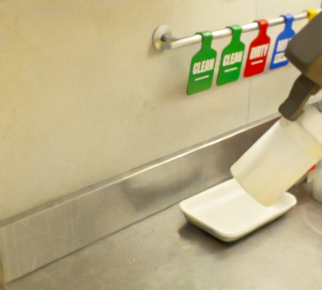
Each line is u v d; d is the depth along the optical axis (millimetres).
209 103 1179
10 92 839
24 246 856
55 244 899
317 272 891
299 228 1010
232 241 962
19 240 845
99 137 991
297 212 1062
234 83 1219
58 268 891
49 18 848
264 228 1009
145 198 1019
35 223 857
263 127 1223
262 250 945
